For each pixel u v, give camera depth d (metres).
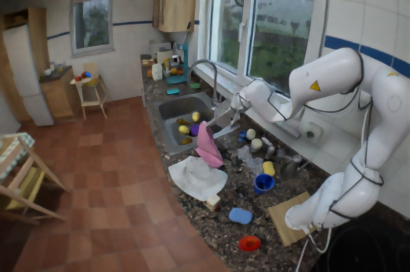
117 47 2.057
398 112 0.087
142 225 0.512
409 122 0.066
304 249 0.134
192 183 0.470
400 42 0.199
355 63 0.175
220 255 0.162
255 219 0.322
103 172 0.867
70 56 1.427
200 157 0.618
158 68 1.375
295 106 0.298
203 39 1.461
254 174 0.541
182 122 1.056
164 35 2.567
